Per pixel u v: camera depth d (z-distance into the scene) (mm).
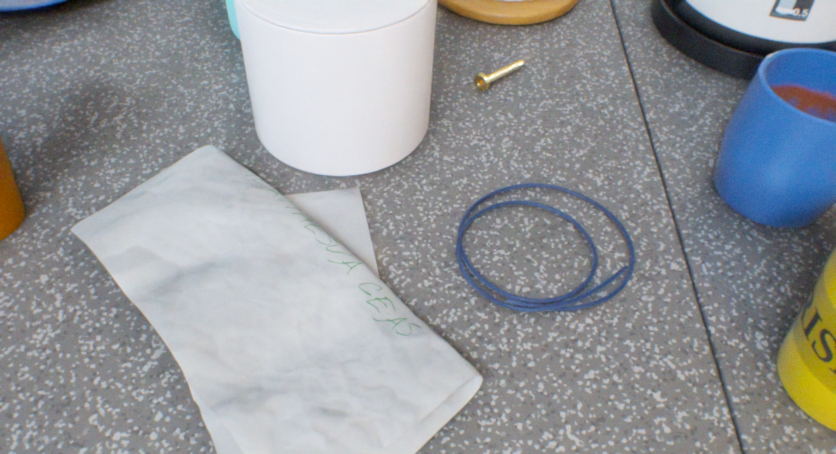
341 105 436
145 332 395
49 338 391
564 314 411
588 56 587
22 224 447
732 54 560
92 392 370
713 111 541
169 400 368
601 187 482
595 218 463
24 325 396
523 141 512
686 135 522
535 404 371
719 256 443
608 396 376
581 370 386
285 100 443
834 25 540
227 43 586
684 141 517
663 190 482
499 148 507
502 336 399
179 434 355
